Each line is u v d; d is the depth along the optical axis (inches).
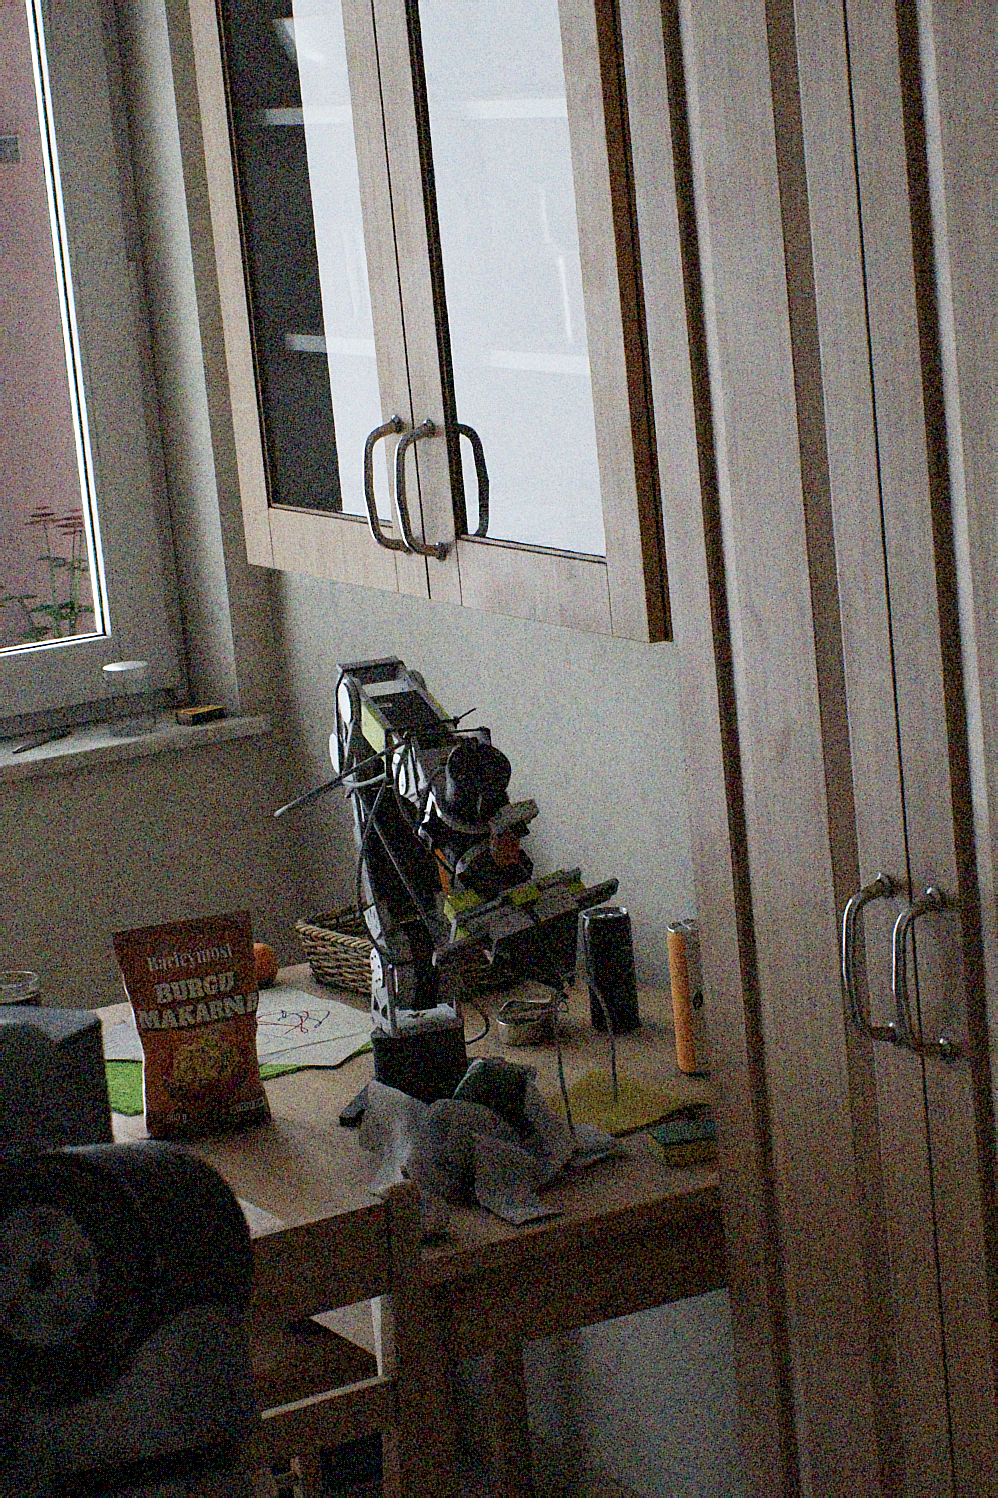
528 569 154.55
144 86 203.98
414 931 159.51
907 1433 134.09
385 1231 133.10
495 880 148.33
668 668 171.69
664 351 135.80
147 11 202.03
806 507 129.72
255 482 175.59
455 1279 143.83
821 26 123.95
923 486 123.40
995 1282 127.97
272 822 208.80
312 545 171.53
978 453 120.57
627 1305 147.57
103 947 205.01
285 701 207.56
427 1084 160.27
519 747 185.22
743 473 132.74
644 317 145.21
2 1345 71.43
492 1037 170.03
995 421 119.50
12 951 202.58
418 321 159.08
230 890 208.12
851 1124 133.90
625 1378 186.88
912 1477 134.30
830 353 126.72
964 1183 128.27
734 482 133.35
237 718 206.56
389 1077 160.58
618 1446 188.74
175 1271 70.82
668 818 173.98
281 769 208.66
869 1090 132.89
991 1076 126.34
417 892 159.97
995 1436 129.27
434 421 159.37
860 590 127.59
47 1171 71.25
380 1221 132.89
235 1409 71.26
